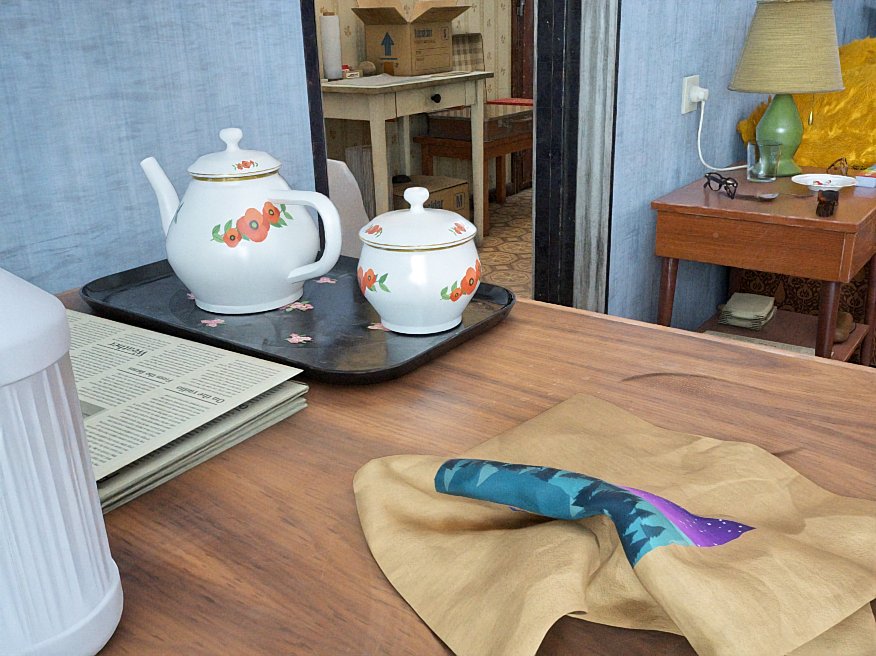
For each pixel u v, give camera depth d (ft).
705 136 7.121
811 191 6.100
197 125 2.979
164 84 2.841
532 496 1.144
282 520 1.370
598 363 1.934
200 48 2.928
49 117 2.545
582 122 5.735
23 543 0.956
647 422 1.638
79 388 1.722
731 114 7.548
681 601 0.993
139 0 2.709
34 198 2.556
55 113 2.557
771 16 6.222
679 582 0.997
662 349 2.001
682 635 1.082
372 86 9.629
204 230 2.185
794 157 7.178
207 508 1.411
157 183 2.505
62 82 2.556
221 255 2.173
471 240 2.093
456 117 12.199
